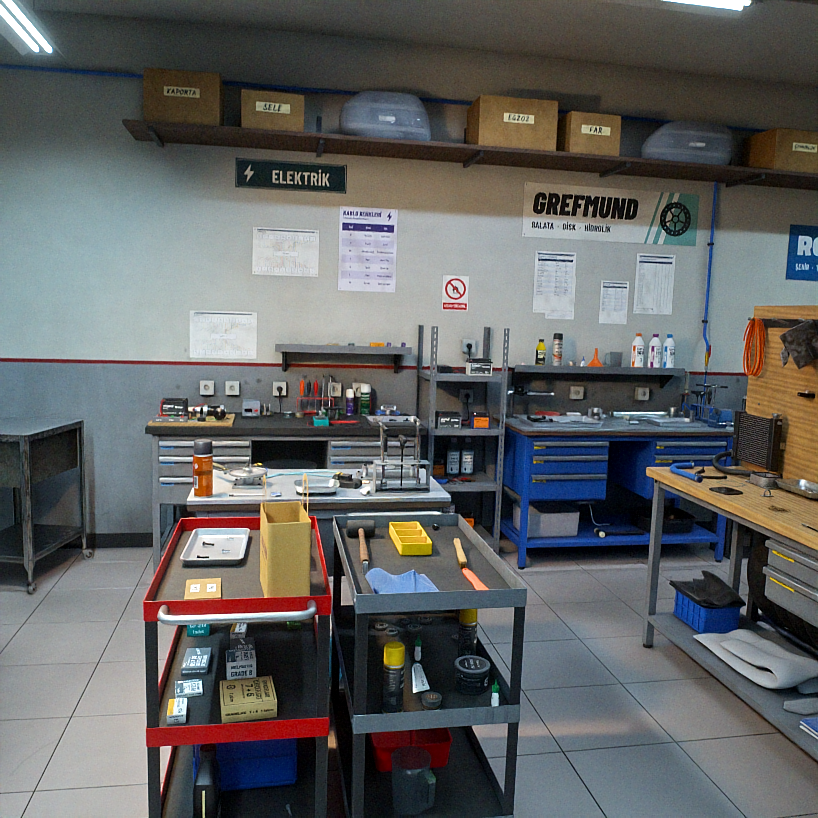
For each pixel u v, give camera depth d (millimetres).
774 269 5341
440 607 1871
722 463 4761
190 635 2392
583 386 5189
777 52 4590
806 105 5226
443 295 4927
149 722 1777
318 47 4589
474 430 4614
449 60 4742
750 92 5138
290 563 1831
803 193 5308
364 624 1843
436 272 4901
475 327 4996
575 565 4710
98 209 4480
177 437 4132
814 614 2419
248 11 4252
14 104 4323
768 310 3376
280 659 2255
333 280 4787
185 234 4589
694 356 5313
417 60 4706
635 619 3873
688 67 4932
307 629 2478
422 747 2235
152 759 1790
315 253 4742
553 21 4257
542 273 5029
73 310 4527
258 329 4742
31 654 3253
